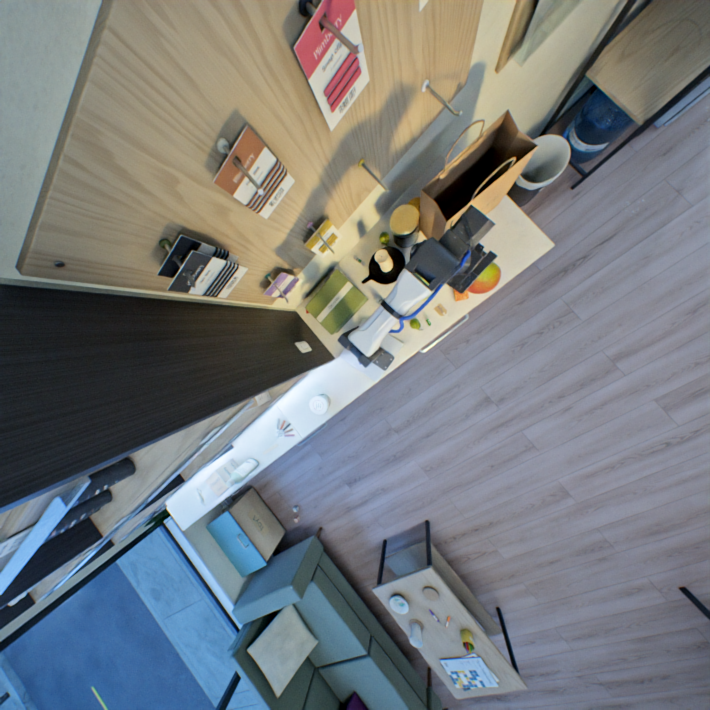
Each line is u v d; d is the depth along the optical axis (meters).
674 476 1.417
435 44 0.441
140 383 0.357
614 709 1.734
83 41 0.218
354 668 1.876
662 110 0.850
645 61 0.888
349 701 1.891
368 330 0.495
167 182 0.337
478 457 1.743
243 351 0.593
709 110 1.154
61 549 0.694
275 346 0.726
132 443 0.302
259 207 0.431
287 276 0.692
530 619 1.817
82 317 0.358
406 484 1.951
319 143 0.448
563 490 1.608
